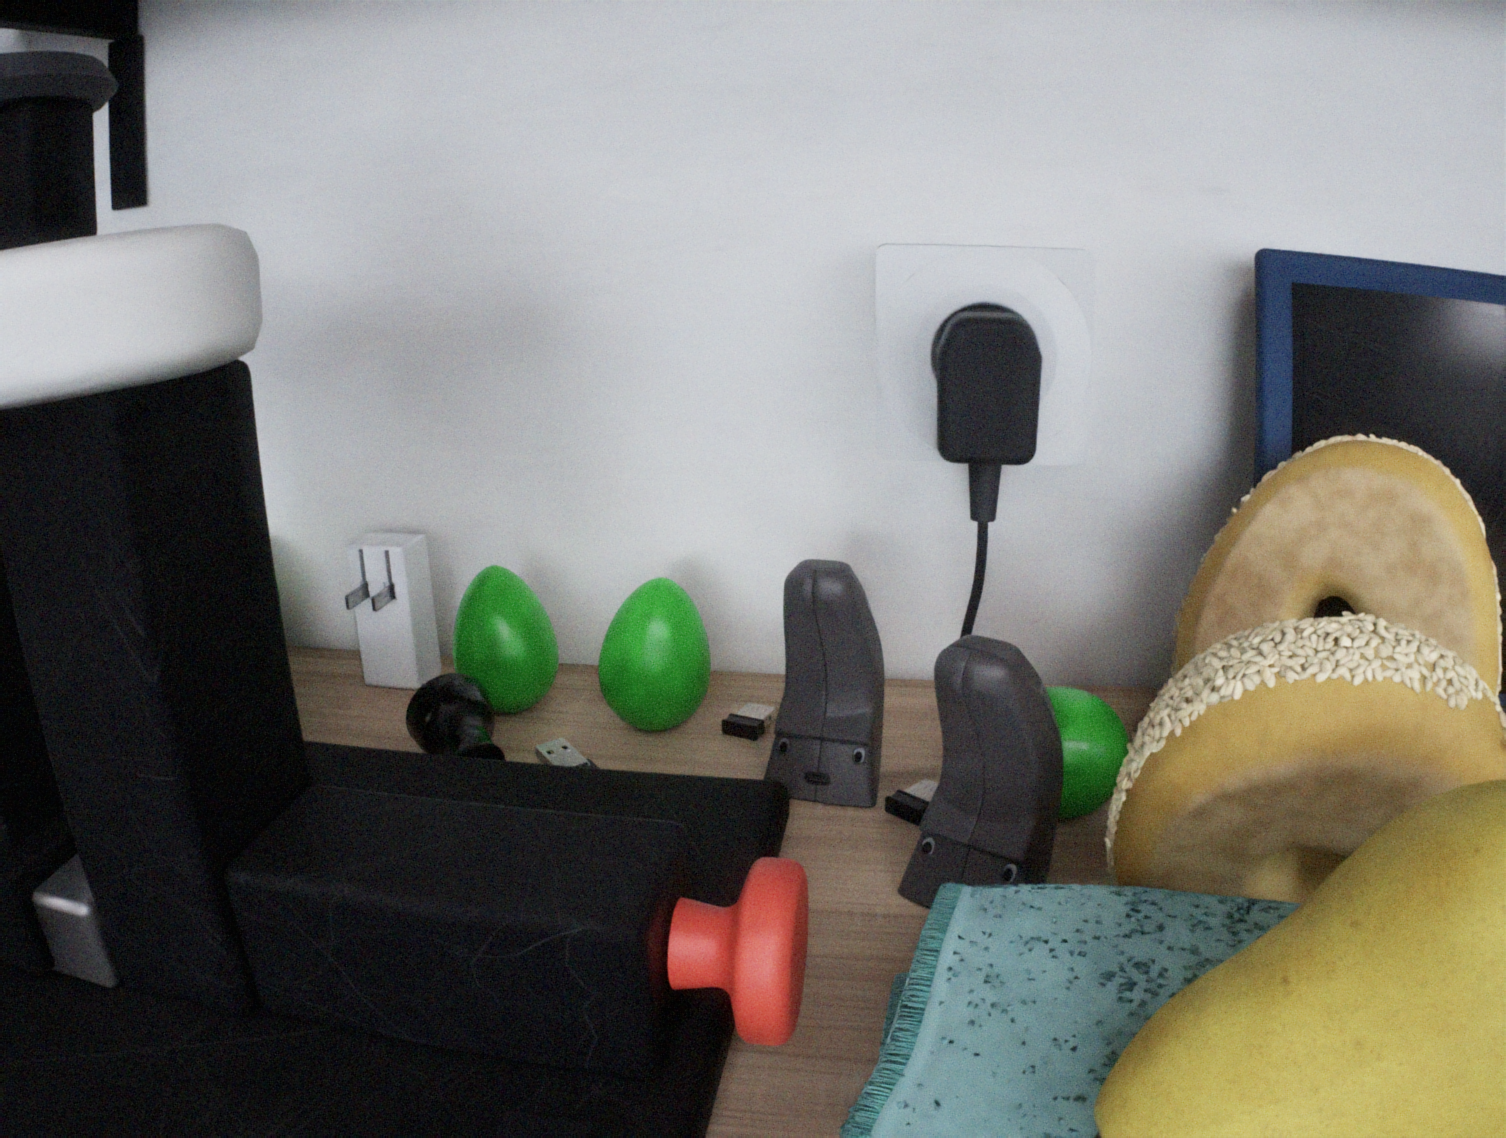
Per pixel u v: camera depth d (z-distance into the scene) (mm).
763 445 444
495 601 414
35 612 194
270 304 456
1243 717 197
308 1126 193
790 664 366
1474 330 328
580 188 422
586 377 446
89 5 383
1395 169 367
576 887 211
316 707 438
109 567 187
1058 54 378
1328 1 351
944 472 436
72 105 189
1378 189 371
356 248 443
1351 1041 122
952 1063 183
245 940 217
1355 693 185
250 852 219
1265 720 194
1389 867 136
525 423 456
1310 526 294
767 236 417
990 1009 197
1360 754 184
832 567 339
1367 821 195
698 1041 225
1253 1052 129
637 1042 207
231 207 444
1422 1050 116
